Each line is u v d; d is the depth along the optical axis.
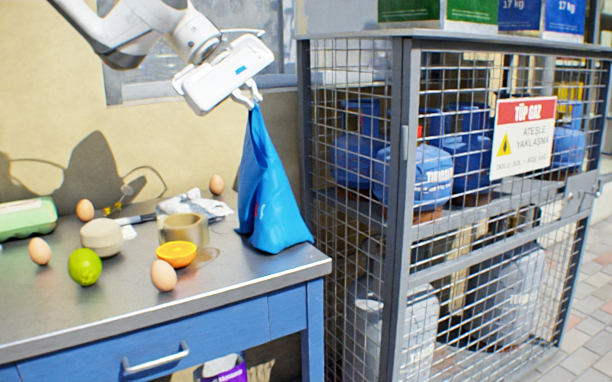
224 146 1.259
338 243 1.576
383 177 1.065
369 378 1.314
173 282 0.708
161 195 1.201
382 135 1.246
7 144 0.962
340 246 1.585
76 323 0.623
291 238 0.859
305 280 0.837
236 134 1.268
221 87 0.804
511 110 1.059
